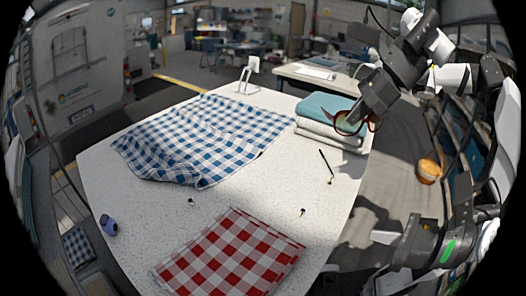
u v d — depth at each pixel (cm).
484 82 21.6
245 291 23.2
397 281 32.9
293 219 41.4
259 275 26.3
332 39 546.0
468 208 9.6
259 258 29.6
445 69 34.3
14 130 103.3
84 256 33.4
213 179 51.1
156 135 66.8
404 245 17.5
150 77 426.7
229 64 508.1
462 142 121.8
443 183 143.4
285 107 92.9
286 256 29.9
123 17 229.6
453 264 8.5
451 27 242.5
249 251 31.0
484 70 19.6
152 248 30.1
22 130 125.8
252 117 82.2
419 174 159.3
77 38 169.7
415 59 24.1
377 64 105.4
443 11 288.0
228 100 89.5
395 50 26.7
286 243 32.6
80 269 27.0
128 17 836.0
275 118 82.7
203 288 22.8
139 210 38.1
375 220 127.2
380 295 34.5
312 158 61.4
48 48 122.4
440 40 20.0
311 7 572.5
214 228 34.7
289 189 49.8
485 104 23.1
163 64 523.7
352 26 29.8
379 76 30.6
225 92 105.6
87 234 44.2
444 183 138.9
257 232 34.9
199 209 42.1
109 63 243.1
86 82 214.3
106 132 212.2
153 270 23.5
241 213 38.9
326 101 73.6
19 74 243.5
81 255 32.8
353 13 500.5
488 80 18.2
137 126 70.9
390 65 27.5
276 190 49.4
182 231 35.9
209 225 35.1
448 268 9.1
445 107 200.2
